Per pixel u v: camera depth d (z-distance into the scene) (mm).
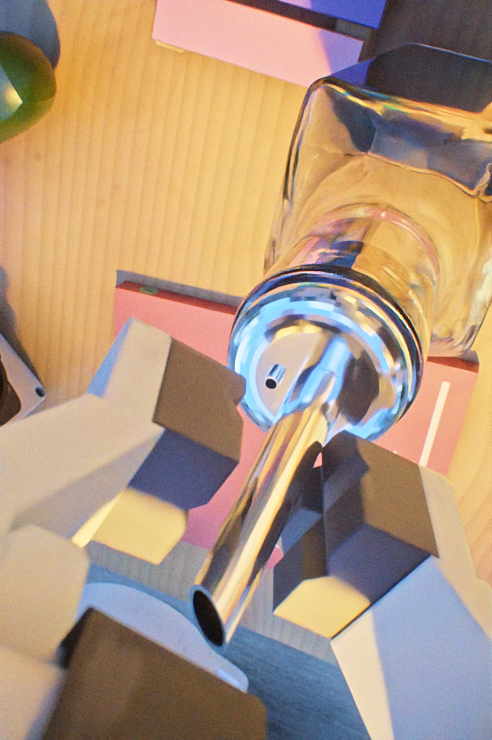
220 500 440
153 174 368
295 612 79
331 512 77
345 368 96
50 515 55
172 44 315
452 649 69
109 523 72
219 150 351
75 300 421
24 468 51
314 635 484
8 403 420
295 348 97
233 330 102
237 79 333
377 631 76
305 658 1575
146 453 65
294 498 77
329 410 91
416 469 83
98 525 71
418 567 73
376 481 77
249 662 1642
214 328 385
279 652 1594
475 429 375
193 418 68
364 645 77
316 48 296
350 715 1613
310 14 310
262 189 353
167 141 358
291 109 331
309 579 76
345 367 96
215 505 443
